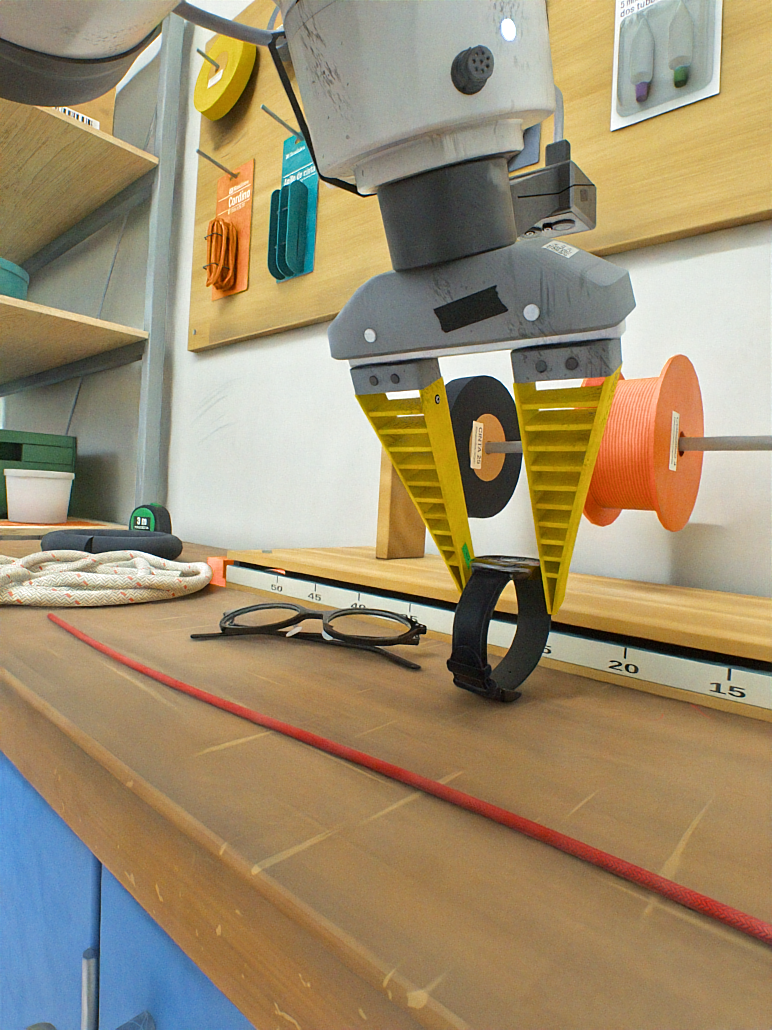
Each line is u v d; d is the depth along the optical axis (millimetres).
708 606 377
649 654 304
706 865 155
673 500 408
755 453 474
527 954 121
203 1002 180
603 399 216
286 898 135
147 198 1203
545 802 185
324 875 143
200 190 1027
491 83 172
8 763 311
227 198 963
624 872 147
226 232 920
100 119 1035
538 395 241
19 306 905
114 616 414
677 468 411
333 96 183
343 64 175
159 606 458
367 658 343
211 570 537
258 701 262
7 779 313
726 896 142
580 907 136
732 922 130
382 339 246
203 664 313
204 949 156
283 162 865
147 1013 202
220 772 193
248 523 940
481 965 117
